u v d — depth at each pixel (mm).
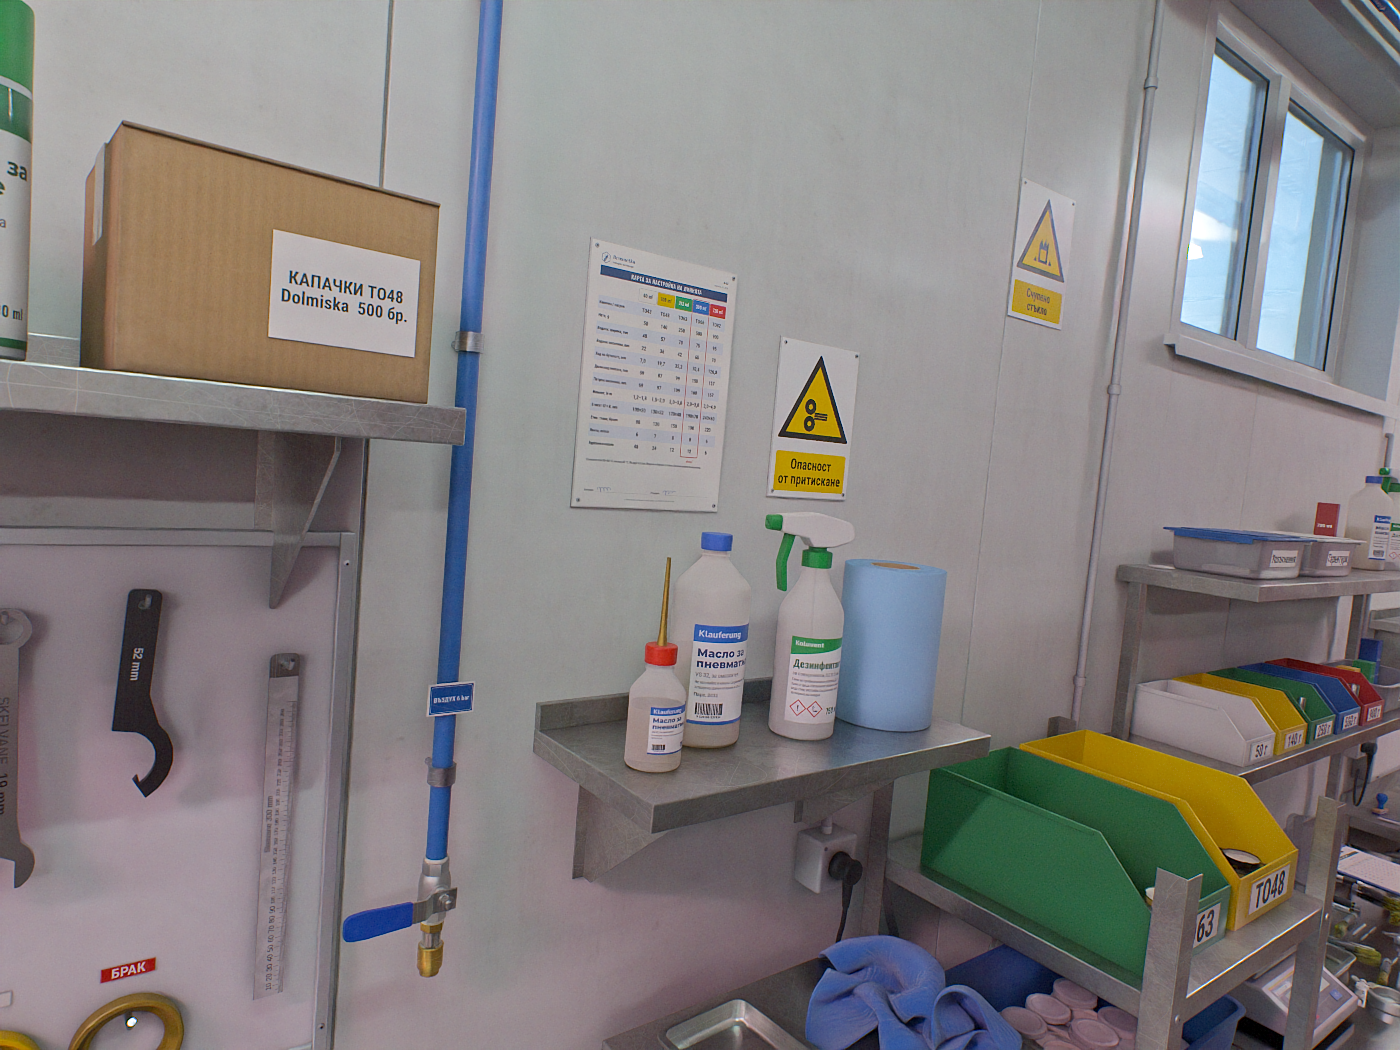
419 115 844
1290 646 2338
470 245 841
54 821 721
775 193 1117
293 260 591
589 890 1064
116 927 756
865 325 1241
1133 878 1252
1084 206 1534
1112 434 1634
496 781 972
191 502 765
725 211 1073
